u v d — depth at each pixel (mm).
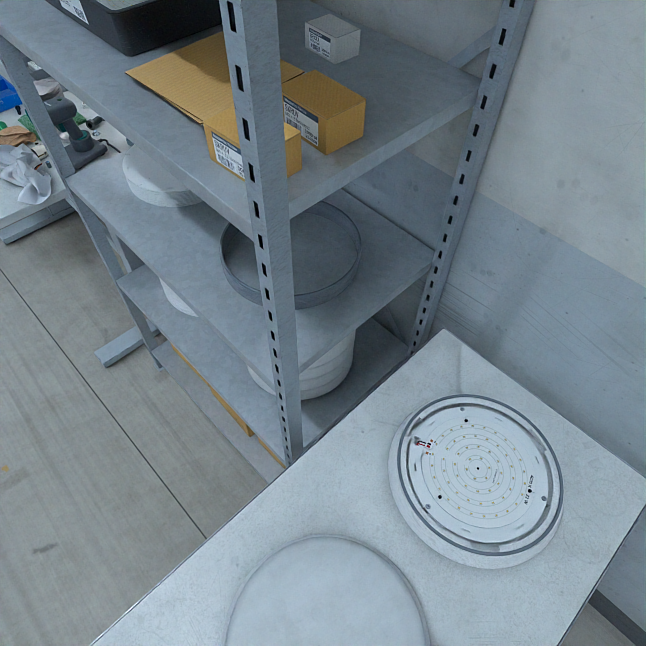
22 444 1834
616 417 1025
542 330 1040
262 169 501
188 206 1206
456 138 927
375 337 1466
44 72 1694
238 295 1039
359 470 981
